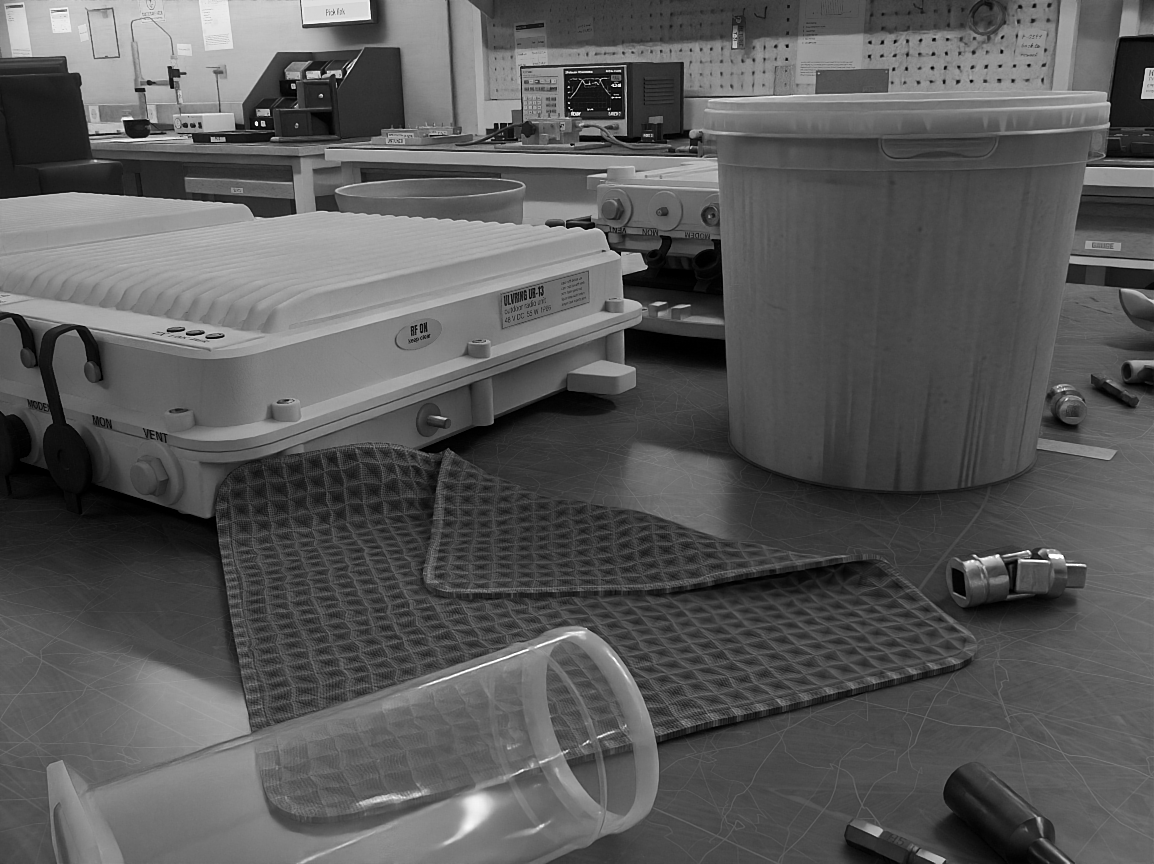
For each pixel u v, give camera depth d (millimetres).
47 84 1245
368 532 487
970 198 476
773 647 382
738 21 3467
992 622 401
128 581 452
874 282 494
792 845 287
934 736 333
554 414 663
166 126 5410
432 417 572
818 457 534
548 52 3927
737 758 325
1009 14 2993
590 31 3800
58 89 1253
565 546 459
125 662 388
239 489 483
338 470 498
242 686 370
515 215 922
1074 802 301
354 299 542
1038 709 345
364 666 376
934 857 273
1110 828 291
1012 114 460
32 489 560
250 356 477
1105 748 325
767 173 509
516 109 4028
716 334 764
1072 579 414
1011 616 405
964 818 288
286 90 4537
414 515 503
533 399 651
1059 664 371
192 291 548
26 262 648
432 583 431
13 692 370
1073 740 329
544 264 663
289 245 668
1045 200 490
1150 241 2285
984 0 2958
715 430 626
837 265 498
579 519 475
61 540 495
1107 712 343
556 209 3189
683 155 2857
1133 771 314
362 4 4309
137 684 373
